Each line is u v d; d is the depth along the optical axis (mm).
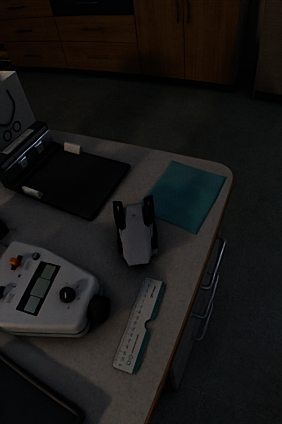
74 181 693
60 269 491
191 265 535
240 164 1754
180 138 1971
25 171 724
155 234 553
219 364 1069
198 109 2180
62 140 828
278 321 1146
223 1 1776
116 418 387
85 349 455
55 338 470
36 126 736
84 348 456
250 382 1014
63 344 463
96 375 428
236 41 1937
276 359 1054
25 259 511
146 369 428
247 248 1382
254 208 1531
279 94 2069
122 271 541
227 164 1765
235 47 1971
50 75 2877
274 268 1300
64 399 399
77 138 826
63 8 2252
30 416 389
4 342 471
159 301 495
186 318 474
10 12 2465
